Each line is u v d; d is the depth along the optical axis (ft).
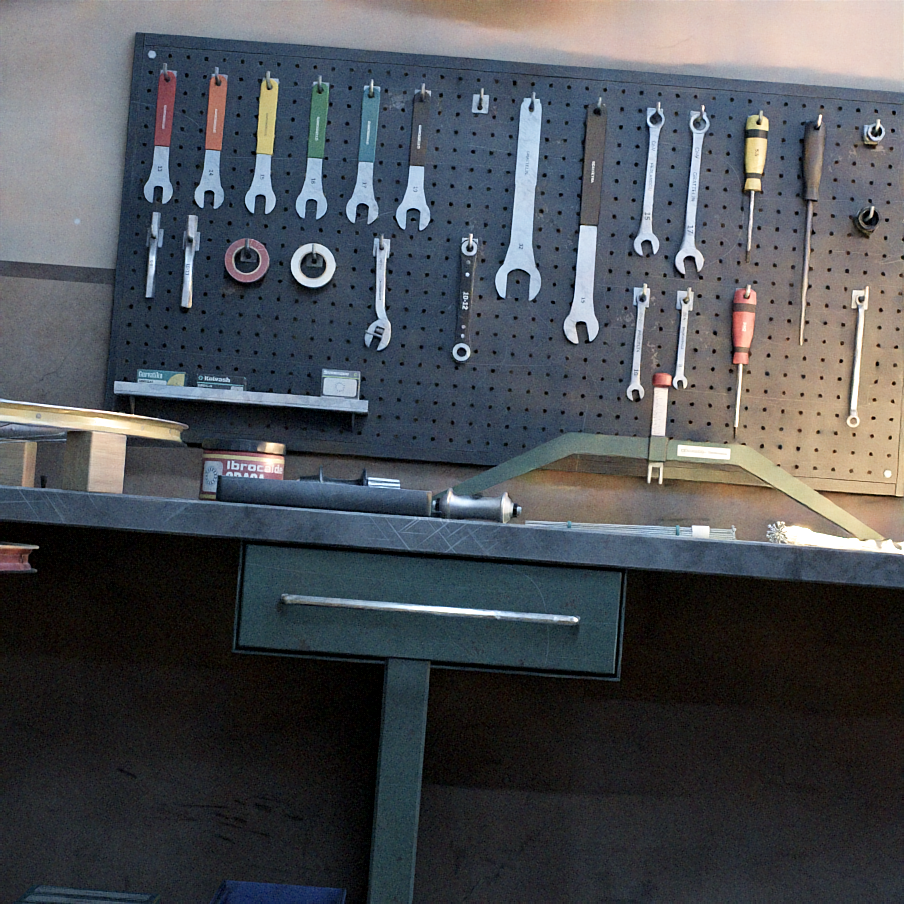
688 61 10.898
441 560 8.674
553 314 10.780
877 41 10.917
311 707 10.747
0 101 10.836
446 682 10.762
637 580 10.796
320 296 10.766
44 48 10.850
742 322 10.686
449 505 9.515
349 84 10.808
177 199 10.775
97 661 10.739
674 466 10.761
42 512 8.630
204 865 10.710
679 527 10.340
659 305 10.790
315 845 10.722
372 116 10.772
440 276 10.779
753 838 10.757
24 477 10.569
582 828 10.746
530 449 10.753
